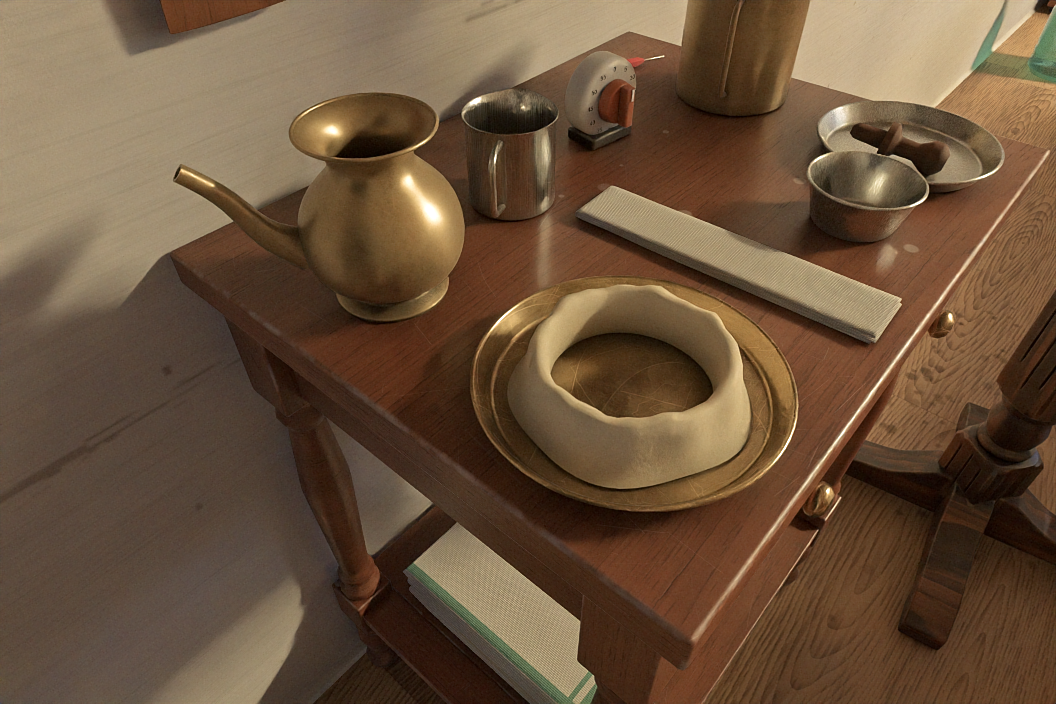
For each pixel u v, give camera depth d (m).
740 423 0.406
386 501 0.959
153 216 0.534
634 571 0.352
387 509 0.970
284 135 0.586
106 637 0.691
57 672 0.665
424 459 0.422
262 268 0.533
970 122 0.655
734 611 0.923
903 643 1.095
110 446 0.596
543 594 0.888
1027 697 1.038
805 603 1.142
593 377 0.445
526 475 0.394
